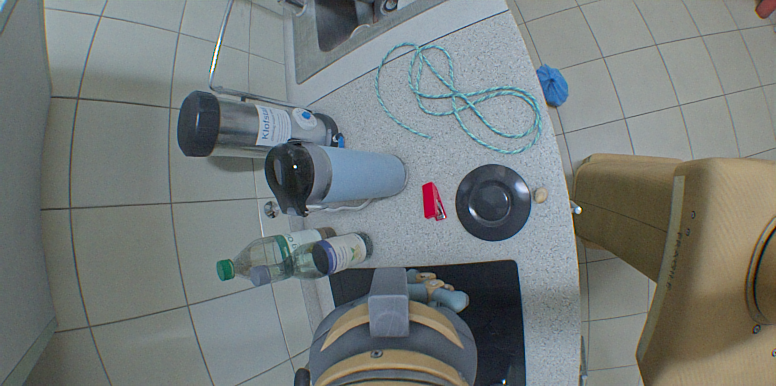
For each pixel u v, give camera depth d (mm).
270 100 513
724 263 121
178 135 374
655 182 329
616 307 899
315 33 643
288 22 720
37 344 98
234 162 552
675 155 757
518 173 392
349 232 585
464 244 443
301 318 608
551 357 351
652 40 762
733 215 117
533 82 371
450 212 457
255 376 464
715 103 604
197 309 413
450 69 443
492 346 402
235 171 551
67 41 233
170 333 354
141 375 278
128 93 361
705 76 619
